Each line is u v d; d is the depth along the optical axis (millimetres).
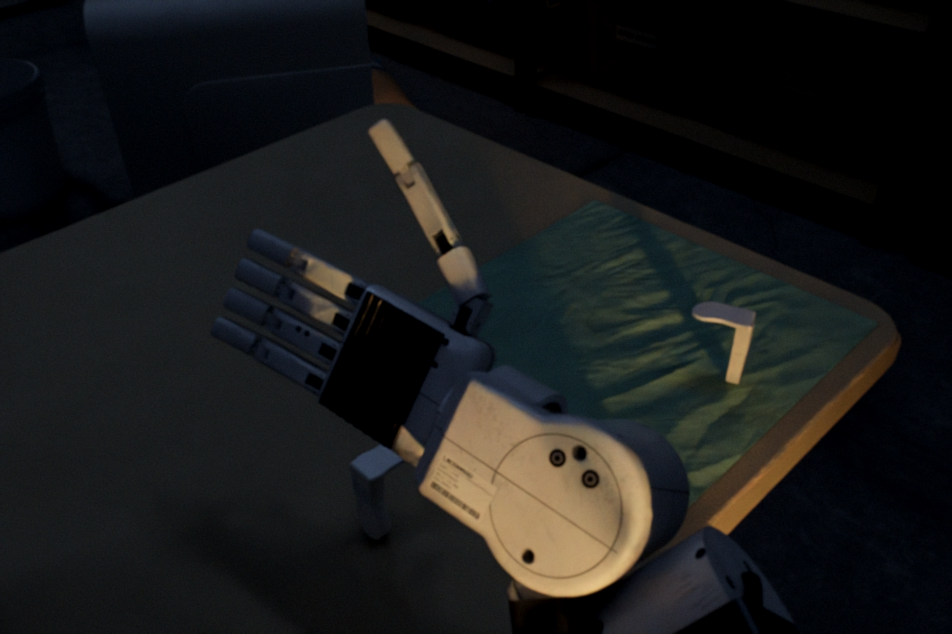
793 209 2403
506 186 1039
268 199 1030
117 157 2761
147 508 666
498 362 787
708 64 2551
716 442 702
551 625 414
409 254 930
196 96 1237
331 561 623
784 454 697
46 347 823
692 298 854
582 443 393
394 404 491
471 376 427
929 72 1952
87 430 734
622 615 406
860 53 2153
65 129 2933
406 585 606
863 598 1441
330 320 525
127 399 763
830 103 2270
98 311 866
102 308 869
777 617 400
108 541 642
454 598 596
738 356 731
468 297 480
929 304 2053
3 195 2412
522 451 407
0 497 679
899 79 2130
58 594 608
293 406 750
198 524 653
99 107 3066
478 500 416
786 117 2387
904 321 2006
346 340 507
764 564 1498
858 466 1666
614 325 824
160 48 1191
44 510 667
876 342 795
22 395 771
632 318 832
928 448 1697
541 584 398
